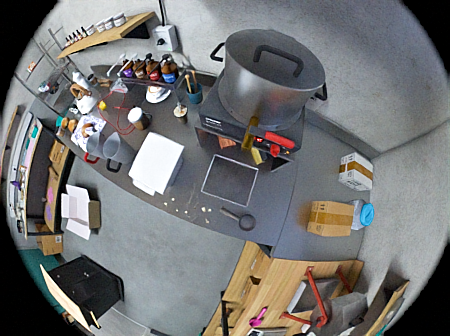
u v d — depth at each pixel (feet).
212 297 3.607
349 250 1.744
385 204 1.585
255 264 3.410
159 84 1.868
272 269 1.642
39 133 1.741
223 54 1.674
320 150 2.220
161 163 1.512
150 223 4.228
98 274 2.614
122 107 2.136
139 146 1.972
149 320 2.710
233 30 1.264
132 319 2.483
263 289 1.531
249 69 0.720
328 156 2.207
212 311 3.369
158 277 3.638
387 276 0.716
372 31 0.499
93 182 4.291
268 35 0.848
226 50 0.767
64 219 3.420
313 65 0.799
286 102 0.865
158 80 1.801
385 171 1.819
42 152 2.581
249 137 1.047
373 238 1.544
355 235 1.833
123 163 1.818
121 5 0.769
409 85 0.596
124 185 1.788
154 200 1.788
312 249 1.752
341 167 2.115
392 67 0.646
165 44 1.462
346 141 2.301
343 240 1.803
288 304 1.430
